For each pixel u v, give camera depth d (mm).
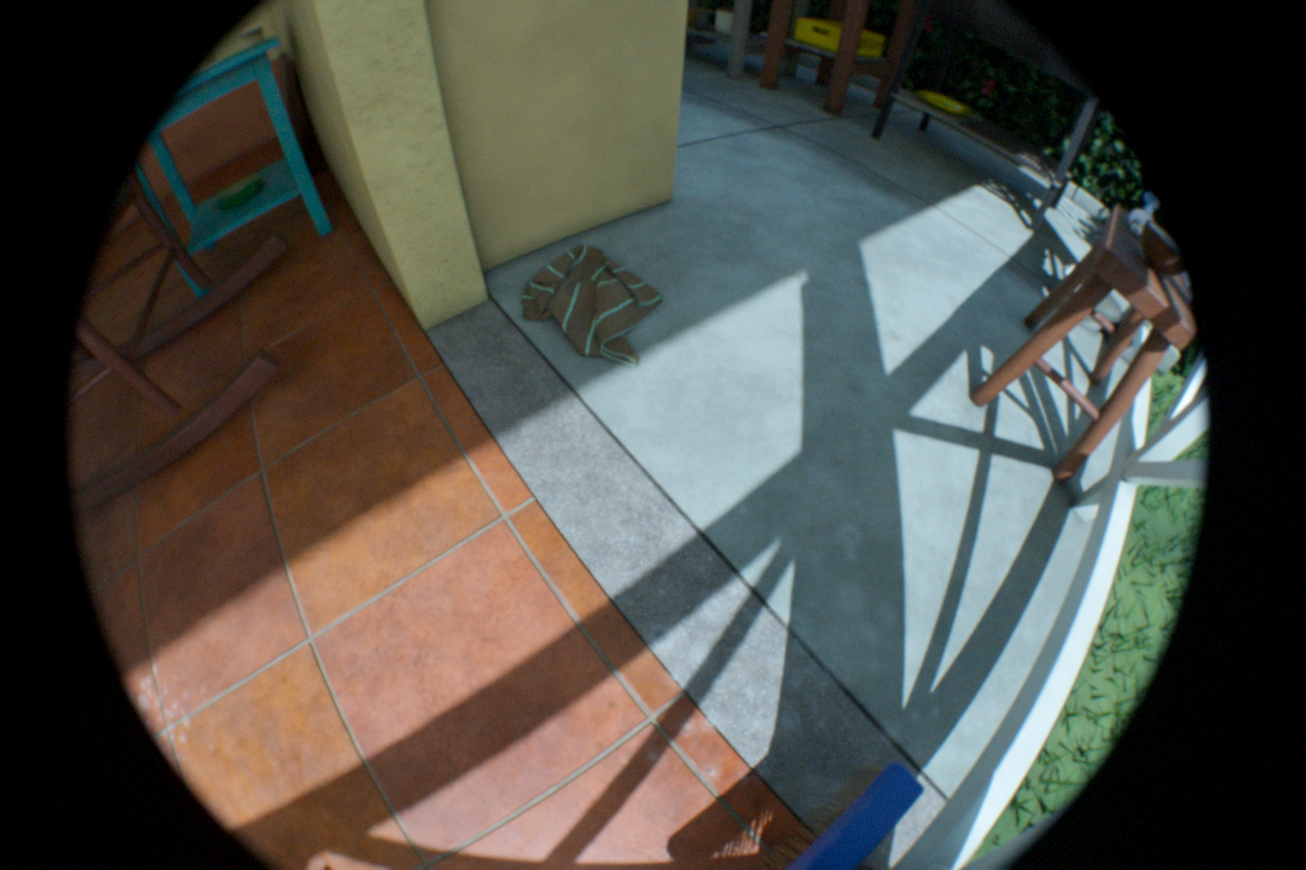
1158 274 425
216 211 915
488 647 519
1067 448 711
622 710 484
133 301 957
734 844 393
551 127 780
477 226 842
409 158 586
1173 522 624
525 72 665
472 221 826
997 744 347
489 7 538
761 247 1015
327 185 1258
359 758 424
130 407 711
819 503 644
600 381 764
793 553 600
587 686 499
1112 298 927
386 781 413
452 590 558
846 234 1081
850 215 1146
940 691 483
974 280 1015
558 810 414
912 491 656
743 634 538
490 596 557
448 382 756
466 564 579
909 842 373
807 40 1655
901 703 479
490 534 605
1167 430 428
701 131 1459
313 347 806
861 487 660
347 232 1058
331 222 1100
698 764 449
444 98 617
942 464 686
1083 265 703
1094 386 821
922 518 630
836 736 462
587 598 561
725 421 723
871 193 1251
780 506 640
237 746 399
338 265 968
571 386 759
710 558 595
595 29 669
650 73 807
